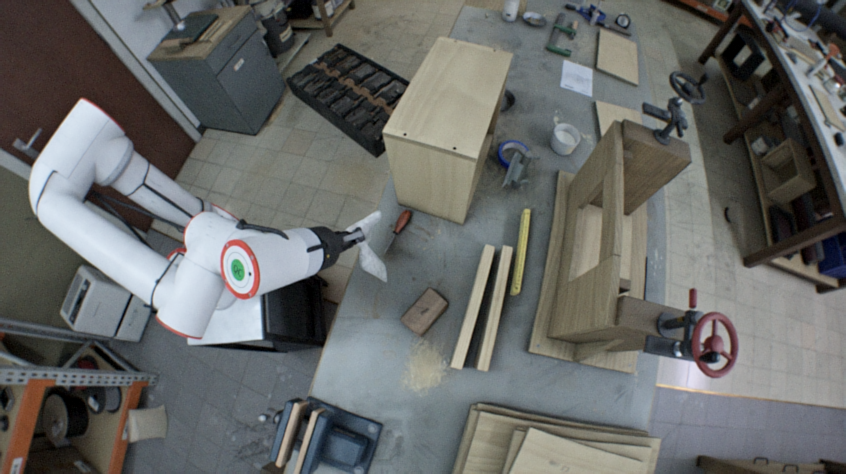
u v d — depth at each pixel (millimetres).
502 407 695
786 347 1330
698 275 1569
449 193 734
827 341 1292
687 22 2633
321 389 723
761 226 1664
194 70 1436
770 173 1591
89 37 1003
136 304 1435
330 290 1630
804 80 1146
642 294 761
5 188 809
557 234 835
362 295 810
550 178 920
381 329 777
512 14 1190
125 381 1187
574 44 1171
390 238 865
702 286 1542
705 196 1767
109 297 1242
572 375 713
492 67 668
